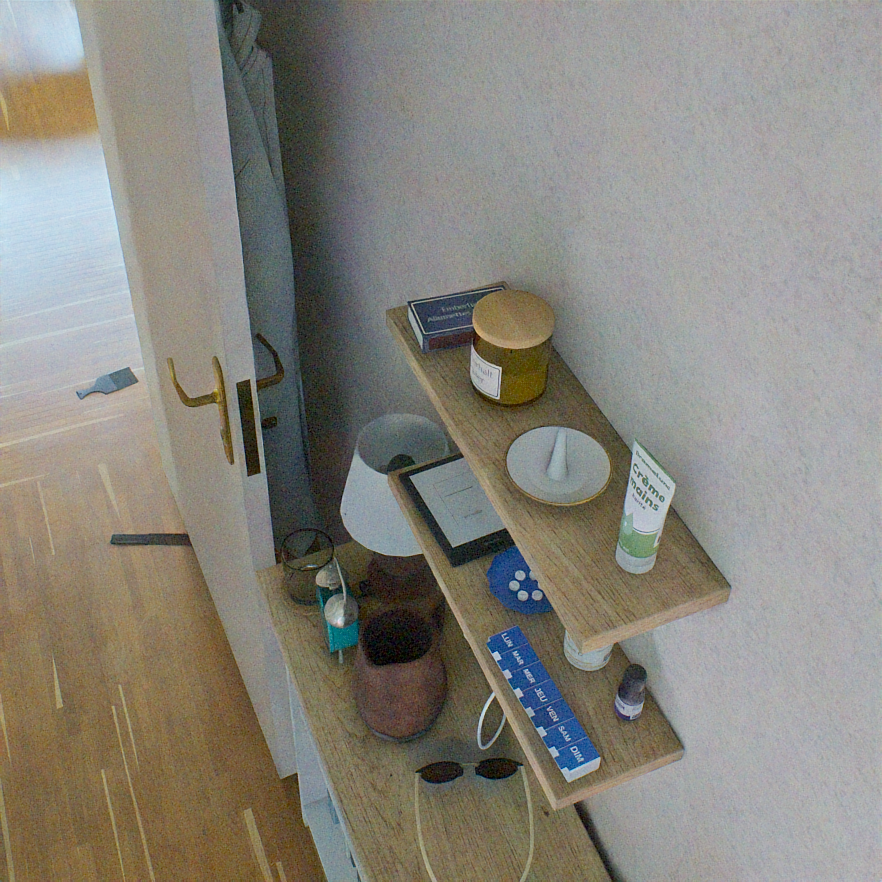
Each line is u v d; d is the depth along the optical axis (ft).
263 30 7.252
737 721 3.564
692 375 3.322
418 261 5.436
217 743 8.083
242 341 5.397
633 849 4.641
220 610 8.625
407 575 5.734
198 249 5.334
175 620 8.848
